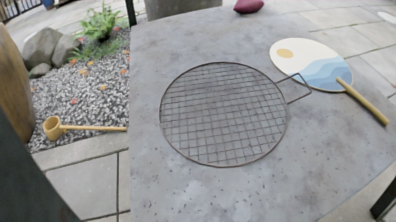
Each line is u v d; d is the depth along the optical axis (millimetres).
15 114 630
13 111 617
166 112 401
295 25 630
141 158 330
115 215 509
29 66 1139
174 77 481
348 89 371
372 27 1160
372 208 393
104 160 637
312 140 312
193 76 475
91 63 1085
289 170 282
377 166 252
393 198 327
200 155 323
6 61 573
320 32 1120
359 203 426
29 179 56
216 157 317
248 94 411
